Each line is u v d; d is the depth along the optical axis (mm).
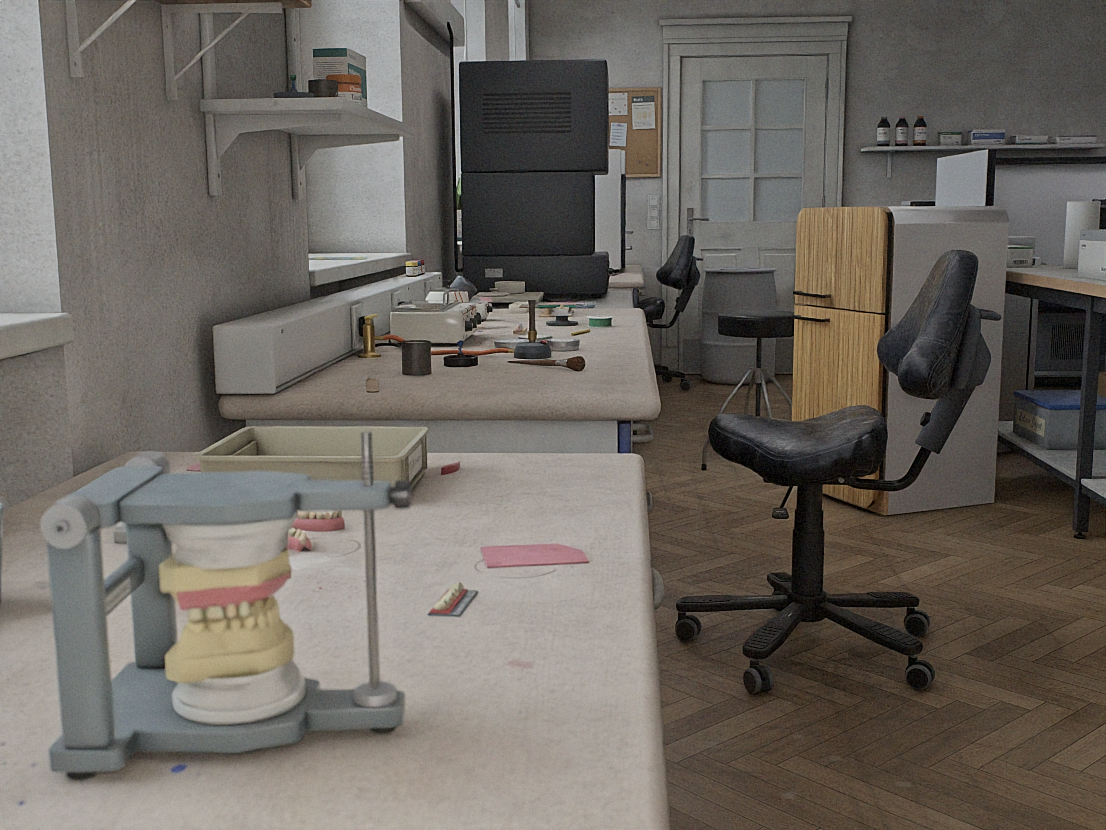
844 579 3628
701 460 5396
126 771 634
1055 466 4255
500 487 1288
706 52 7907
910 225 4230
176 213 1745
